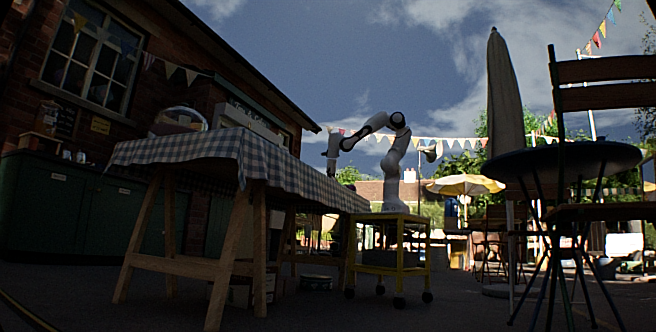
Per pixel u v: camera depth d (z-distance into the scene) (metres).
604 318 1.399
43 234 1.989
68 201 2.177
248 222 4.191
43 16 2.348
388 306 1.778
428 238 2.025
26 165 1.888
